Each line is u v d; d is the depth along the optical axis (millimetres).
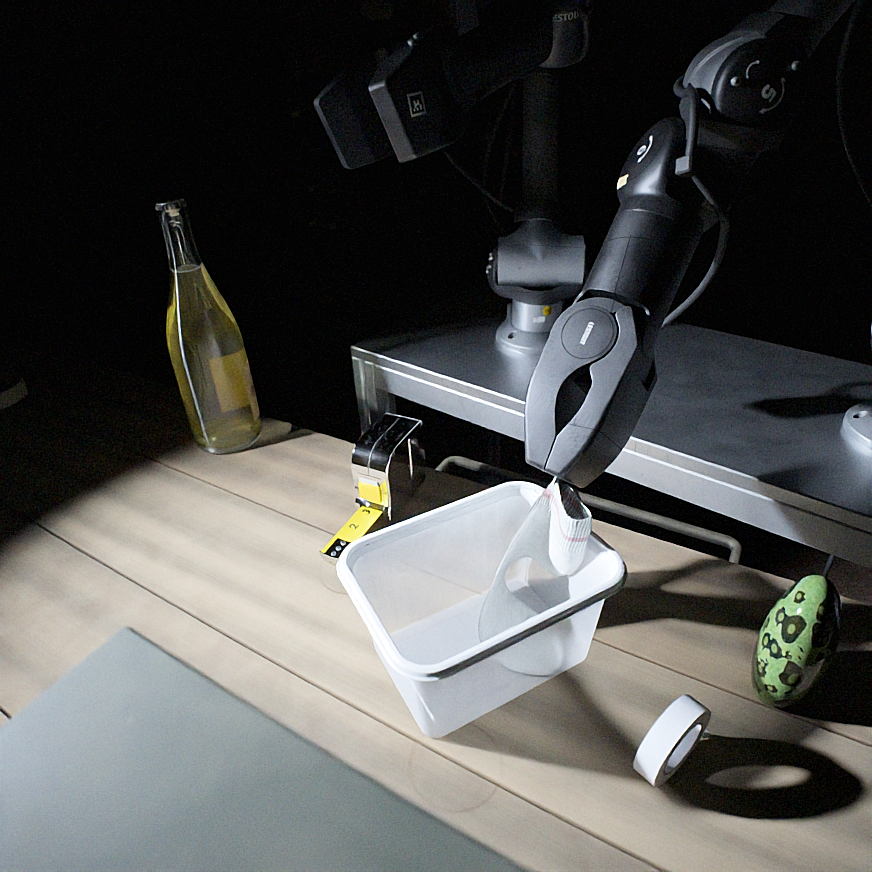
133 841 180
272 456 757
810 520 532
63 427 841
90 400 906
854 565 1617
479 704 460
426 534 495
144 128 3238
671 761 402
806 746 416
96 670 234
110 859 176
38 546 631
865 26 1595
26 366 1023
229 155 3765
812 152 1803
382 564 485
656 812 386
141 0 3030
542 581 563
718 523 1789
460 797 401
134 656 239
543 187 750
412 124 461
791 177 1865
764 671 422
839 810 378
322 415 2422
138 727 213
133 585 579
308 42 2492
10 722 215
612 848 370
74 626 538
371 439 626
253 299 3615
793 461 565
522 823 385
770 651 415
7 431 839
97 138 3174
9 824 184
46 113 2920
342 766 199
